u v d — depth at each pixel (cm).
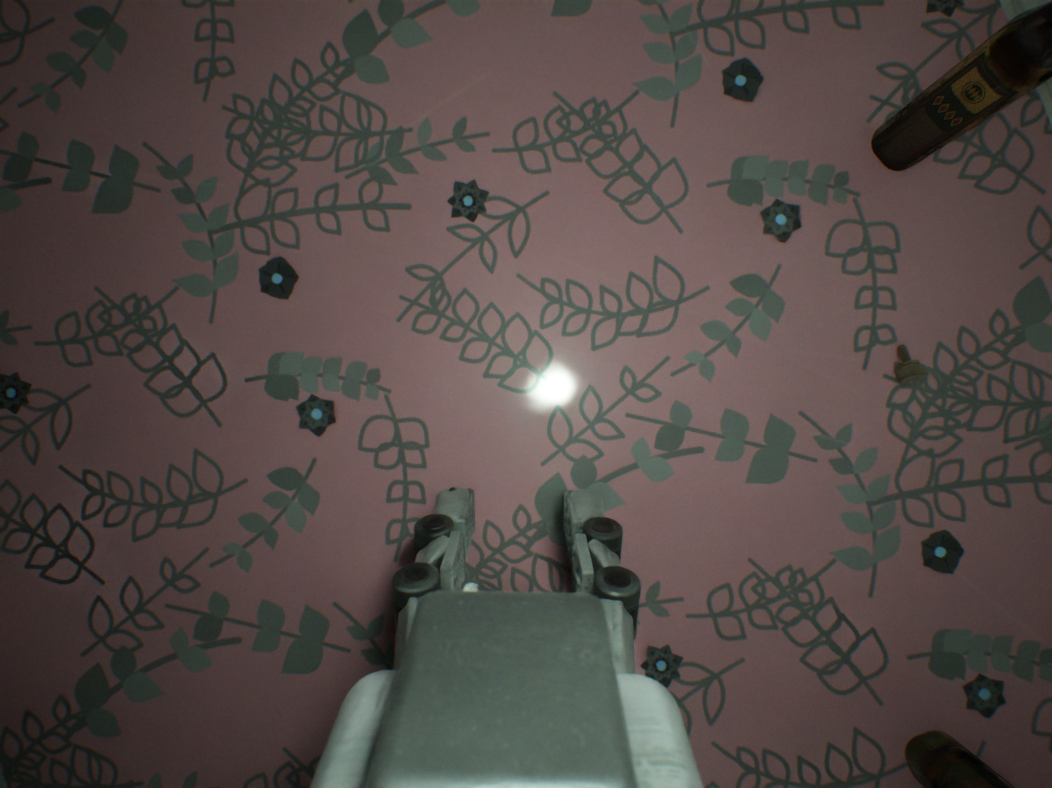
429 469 26.9
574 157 26.7
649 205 26.7
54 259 27.4
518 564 26.8
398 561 26.9
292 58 27.1
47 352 27.4
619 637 12.8
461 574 16.5
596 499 18.7
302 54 27.1
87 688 27.3
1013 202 26.3
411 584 14.3
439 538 16.5
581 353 26.7
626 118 26.7
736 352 26.6
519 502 26.8
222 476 27.2
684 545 26.6
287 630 27.1
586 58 26.7
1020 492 26.2
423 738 6.6
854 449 26.4
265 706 27.1
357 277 27.0
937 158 26.3
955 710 26.3
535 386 26.8
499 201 26.8
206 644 27.2
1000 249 26.3
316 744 27.0
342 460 27.0
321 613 27.0
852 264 26.4
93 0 27.3
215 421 27.2
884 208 26.4
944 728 26.3
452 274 26.9
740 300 26.6
